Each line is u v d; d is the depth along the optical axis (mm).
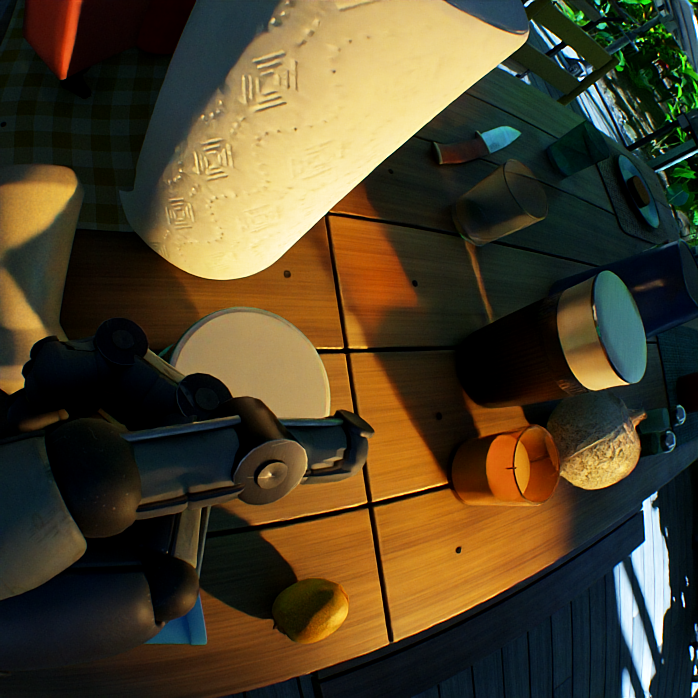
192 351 236
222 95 198
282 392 257
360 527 383
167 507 81
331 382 404
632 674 1745
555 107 847
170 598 81
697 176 5256
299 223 307
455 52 162
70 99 334
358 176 268
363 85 178
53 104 325
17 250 215
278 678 308
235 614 309
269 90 186
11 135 299
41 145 314
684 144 2840
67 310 304
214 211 279
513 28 165
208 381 118
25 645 58
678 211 4382
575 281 583
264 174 241
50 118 321
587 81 1164
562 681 1460
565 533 520
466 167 592
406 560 396
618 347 344
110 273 328
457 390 478
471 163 602
